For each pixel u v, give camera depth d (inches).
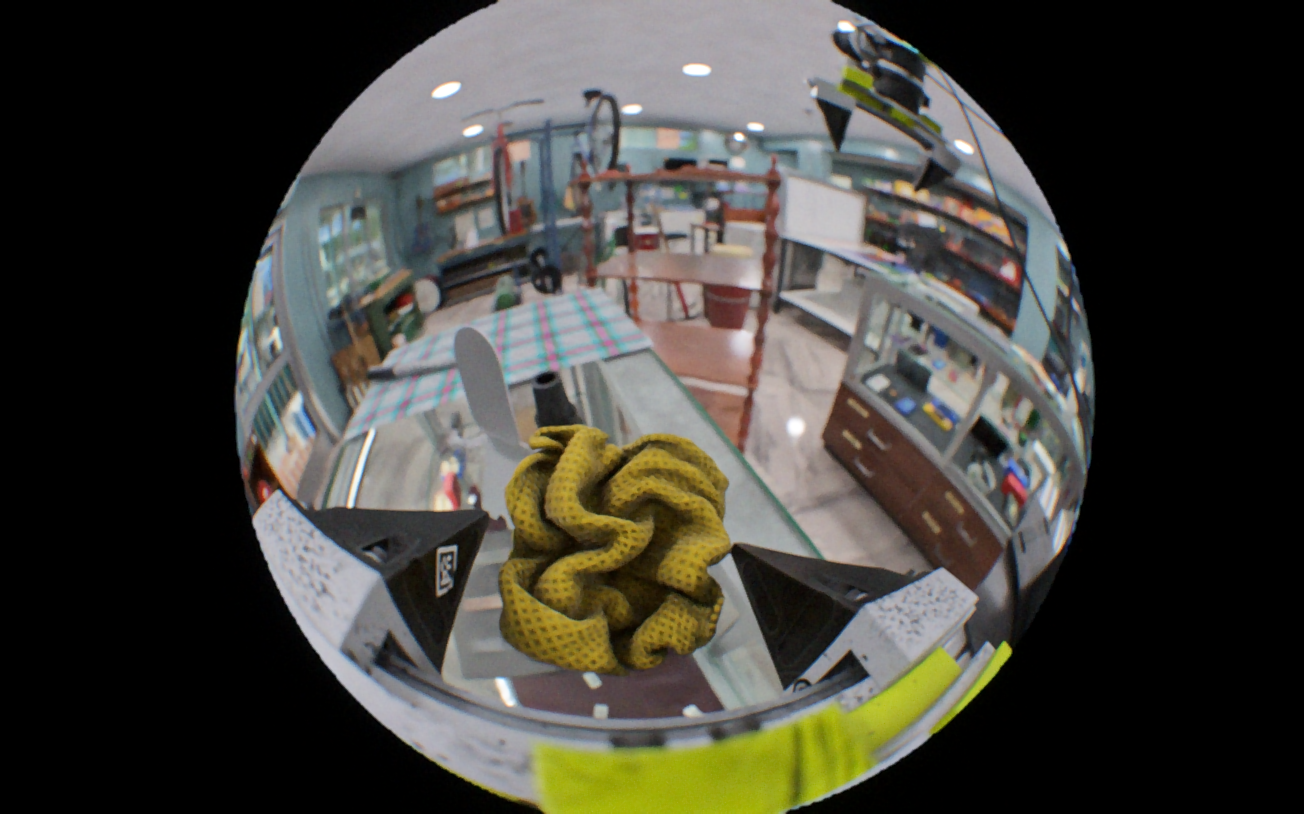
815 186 89.03
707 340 53.39
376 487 48.17
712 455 10.91
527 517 3.54
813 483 53.08
